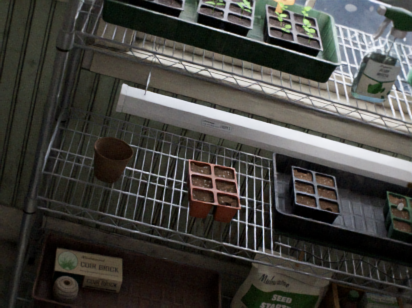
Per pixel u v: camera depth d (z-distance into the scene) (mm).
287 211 2231
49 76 2401
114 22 1818
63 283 2351
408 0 1866
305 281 2412
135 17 1805
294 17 1995
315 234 2161
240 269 2761
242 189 2590
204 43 1831
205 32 1813
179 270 2569
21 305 2536
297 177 2280
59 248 2478
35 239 2625
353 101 2476
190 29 1811
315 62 1834
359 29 4349
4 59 2378
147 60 2338
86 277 2422
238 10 1934
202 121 2075
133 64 2361
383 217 2334
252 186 2582
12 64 2385
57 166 2579
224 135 2087
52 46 2346
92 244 2522
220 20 1858
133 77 2384
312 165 2358
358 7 4605
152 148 2522
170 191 2608
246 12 1940
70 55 2360
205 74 2357
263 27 2002
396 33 1773
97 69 2375
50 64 2379
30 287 2609
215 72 2381
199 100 2422
